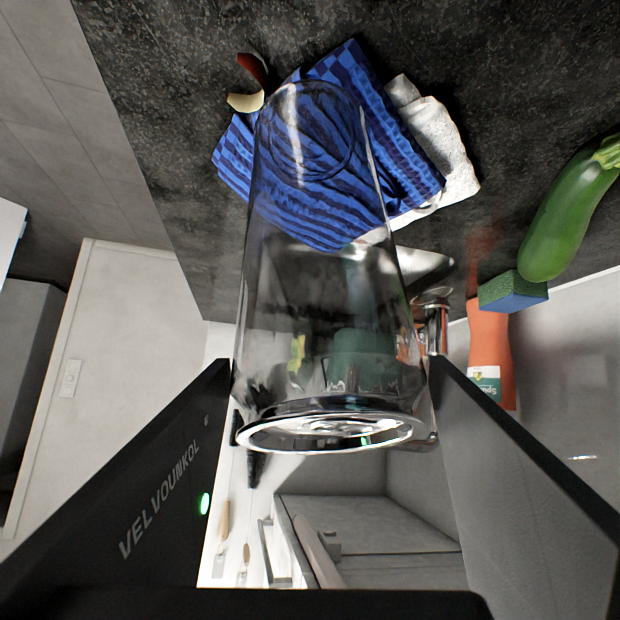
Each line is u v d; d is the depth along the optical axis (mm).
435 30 184
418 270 622
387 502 906
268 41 196
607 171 234
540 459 54
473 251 429
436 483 751
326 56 197
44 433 2230
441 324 634
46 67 1199
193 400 81
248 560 780
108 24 194
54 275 3549
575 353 480
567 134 243
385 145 225
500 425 65
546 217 294
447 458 93
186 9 184
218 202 365
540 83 208
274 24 187
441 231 387
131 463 55
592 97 214
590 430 446
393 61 202
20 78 1251
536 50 190
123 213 2162
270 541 823
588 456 444
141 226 2316
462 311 684
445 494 716
